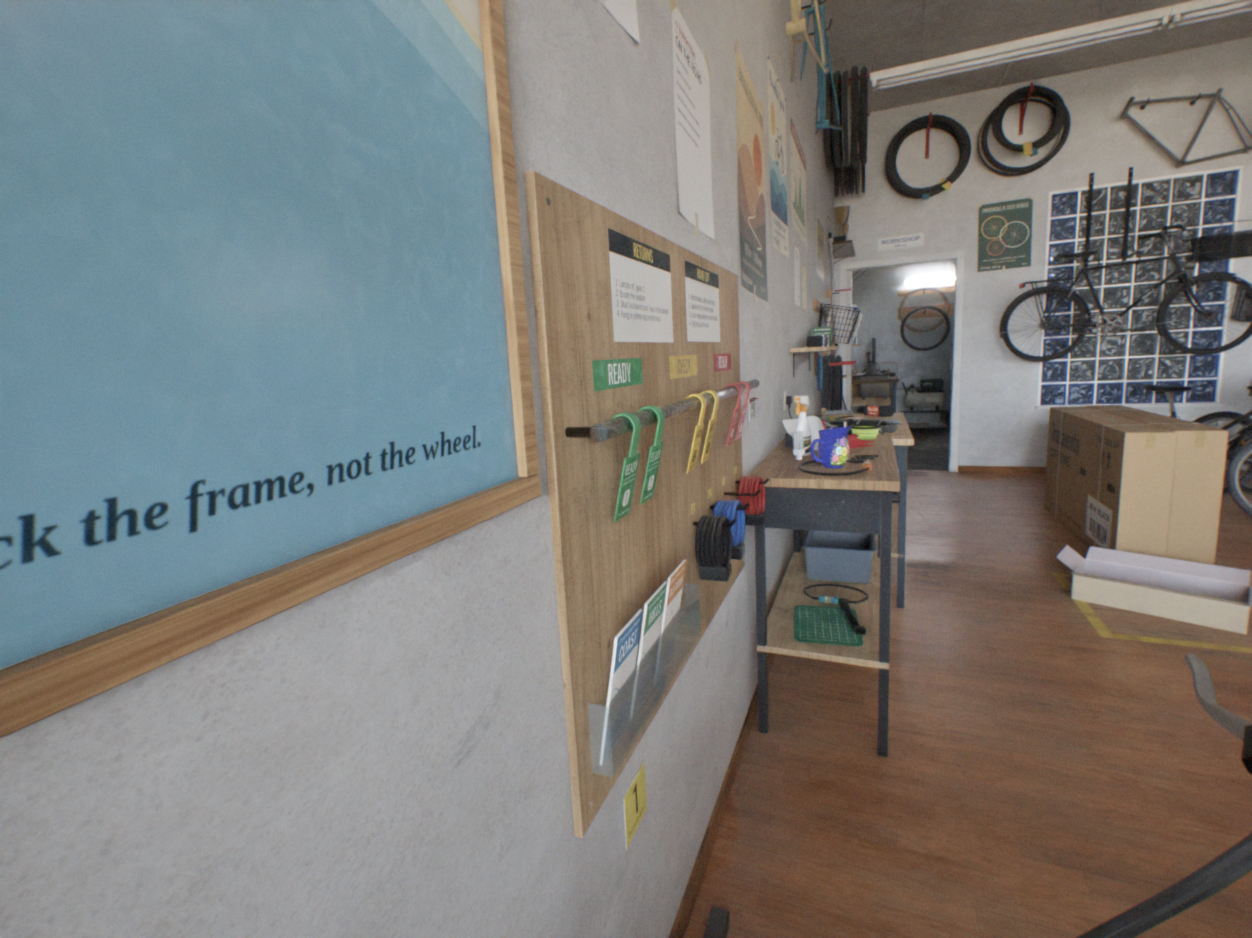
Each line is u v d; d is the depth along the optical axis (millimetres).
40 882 304
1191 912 1325
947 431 8607
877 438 2522
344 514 469
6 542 286
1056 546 3670
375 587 507
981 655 2452
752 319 2049
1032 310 5443
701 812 1500
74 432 310
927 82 5094
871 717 2084
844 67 4736
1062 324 5070
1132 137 4975
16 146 288
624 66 992
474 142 616
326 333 452
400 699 536
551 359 747
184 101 358
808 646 1956
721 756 1695
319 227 445
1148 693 2133
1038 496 4839
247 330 395
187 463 362
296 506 430
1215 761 1781
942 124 5355
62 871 313
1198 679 370
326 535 454
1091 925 1308
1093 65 4947
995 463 5761
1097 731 1944
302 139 431
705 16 1451
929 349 8720
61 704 297
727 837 1602
